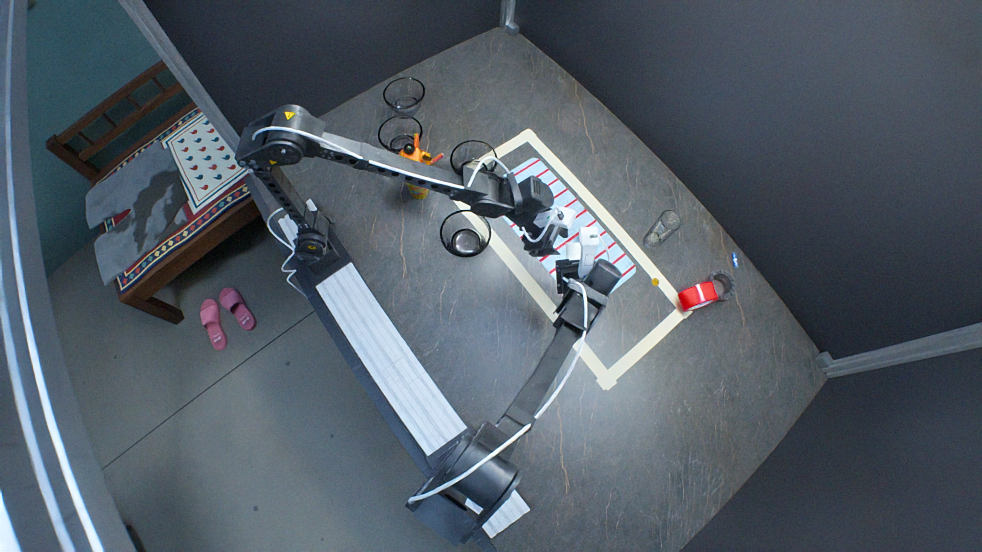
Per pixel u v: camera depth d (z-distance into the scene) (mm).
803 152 843
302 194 1262
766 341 1136
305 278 1178
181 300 1867
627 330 1144
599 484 1012
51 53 1157
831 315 1017
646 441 1047
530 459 1033
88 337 1785
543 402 1080
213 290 1888
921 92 531
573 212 798
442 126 1349
